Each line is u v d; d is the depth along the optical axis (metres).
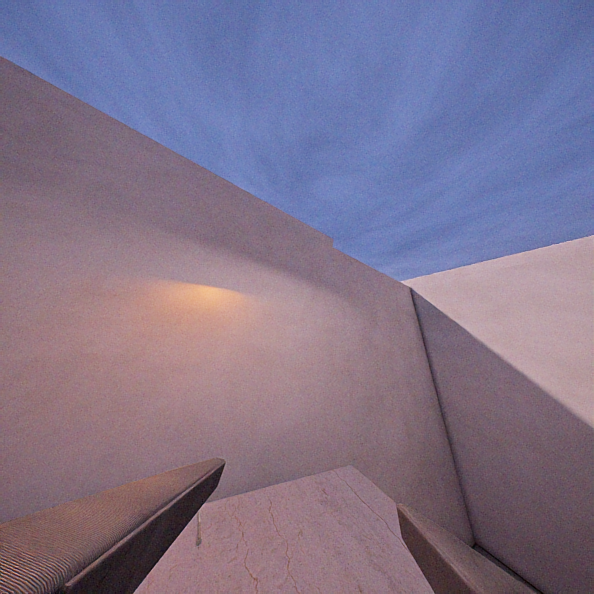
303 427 0.728
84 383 0.469
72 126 0.735
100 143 0.770
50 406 0.426
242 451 0.588
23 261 0.502
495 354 1.242
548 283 1.199
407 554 0.347
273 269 1.009
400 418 1.058
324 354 0.950
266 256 1.022
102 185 0.702
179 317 0.653
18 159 0.593
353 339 1.129
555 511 0.840
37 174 0.603
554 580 0.775
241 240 0.971
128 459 0.456
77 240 0.587
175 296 0.676
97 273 0.579
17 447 0.383
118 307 0.571
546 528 0.838
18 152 0.601
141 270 0.651
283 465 0.634
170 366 0.580
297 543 0.339
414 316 1.782
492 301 1.392
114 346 0.529
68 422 0.430
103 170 0.728
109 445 0.449
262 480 0.584
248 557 0.306
